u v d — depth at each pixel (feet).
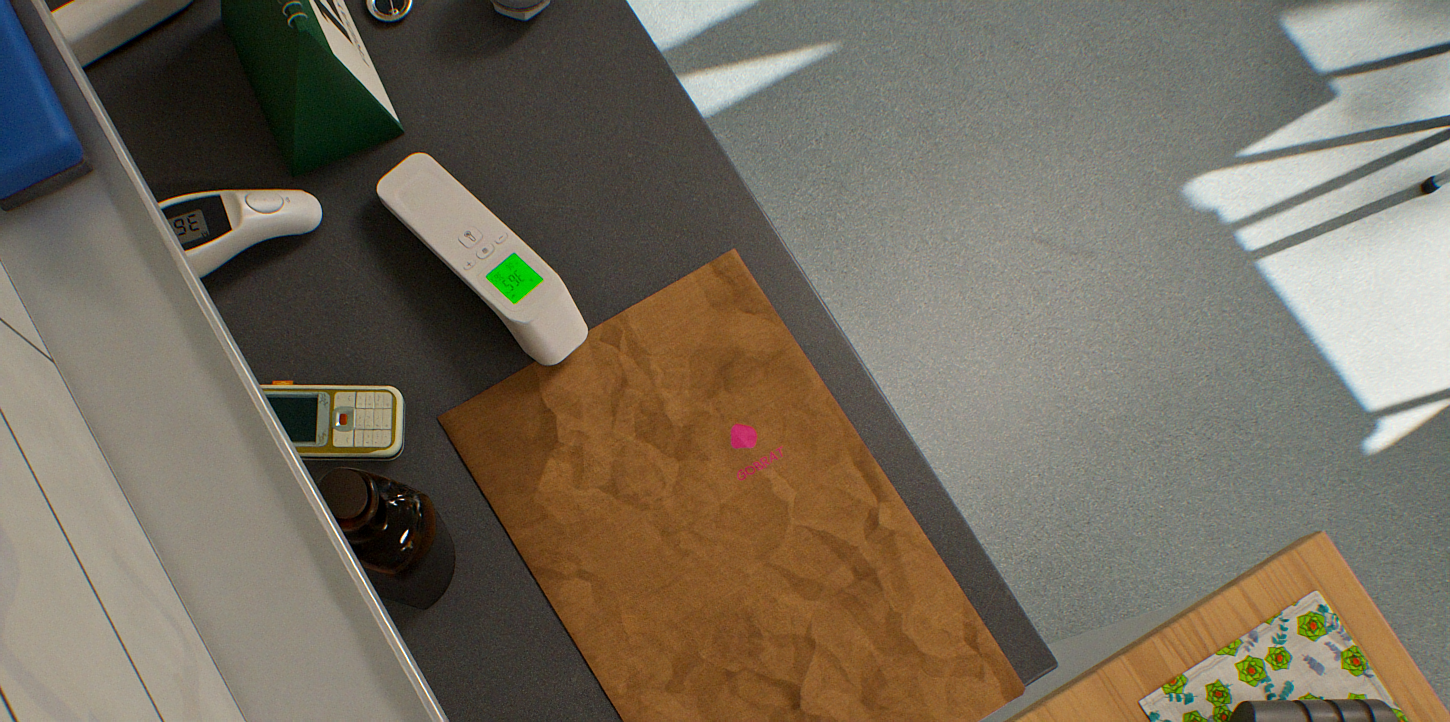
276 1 2.174
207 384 1.634
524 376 2.466
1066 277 5.707
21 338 1.514
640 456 2.444
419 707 1.568
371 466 2.429
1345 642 2.970
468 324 2.486
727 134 5.786
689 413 2.462
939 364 5.616
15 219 1.668
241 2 2.393
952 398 5.589
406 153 2.547
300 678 1.570
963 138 5.816
